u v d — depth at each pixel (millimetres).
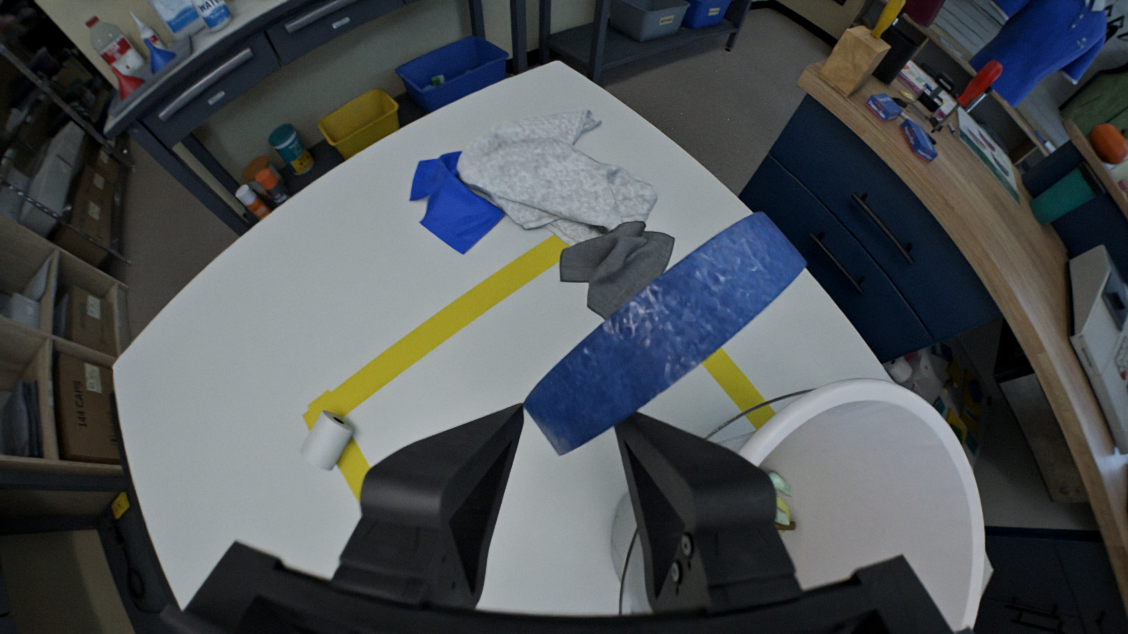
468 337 443
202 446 376
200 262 1290
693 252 89
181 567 313
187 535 331
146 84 433
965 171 380
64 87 1106
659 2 1555
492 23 1358
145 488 343
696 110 1652
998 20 919
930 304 480
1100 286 234
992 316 376
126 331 1136
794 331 460
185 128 602
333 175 527
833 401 164
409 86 1215
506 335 445
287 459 383
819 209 601
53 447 518
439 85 1145
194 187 736
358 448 393
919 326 523
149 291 1235
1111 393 213
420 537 64
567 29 1573
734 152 1558
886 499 217
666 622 51
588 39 1539
